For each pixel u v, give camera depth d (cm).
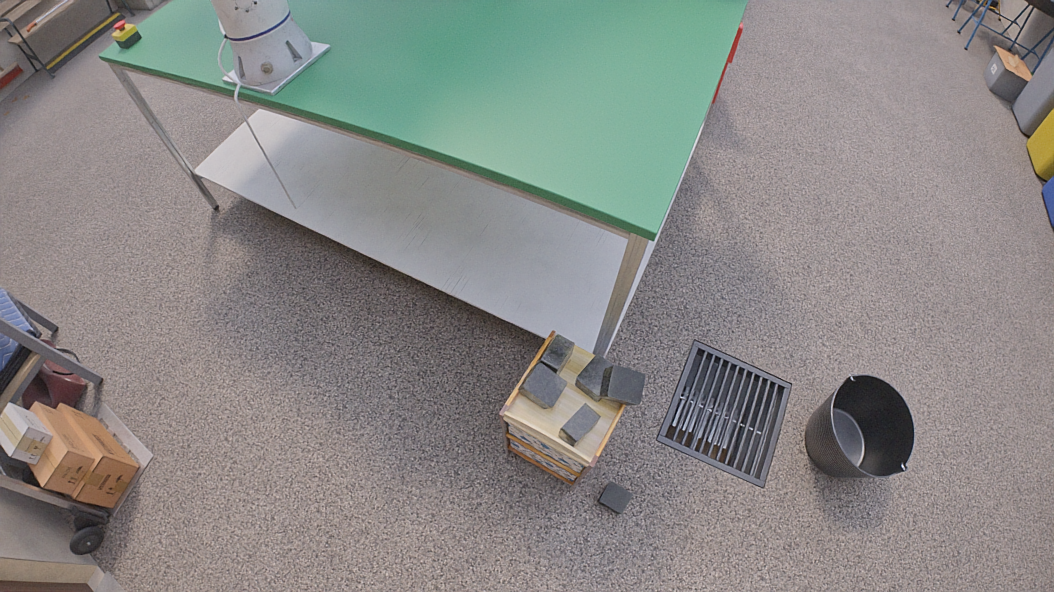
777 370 151.8
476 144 82.6
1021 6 297.2
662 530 128.4
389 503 134.3
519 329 162.3
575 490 135.5
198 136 223.8
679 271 172.5
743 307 164.3
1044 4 205.6
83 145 232.3
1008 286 165.8
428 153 83.7
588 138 82.9
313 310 167.7
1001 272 169.8
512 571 124.2
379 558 126.1
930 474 128.9
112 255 185.3
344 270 176.0
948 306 161.7
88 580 116.0
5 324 109.0
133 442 141.3
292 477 137.8
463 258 149.6
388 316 165.9
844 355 153.3
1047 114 205.0
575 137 83.0
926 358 150.7
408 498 135.1
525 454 129.2
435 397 151.0
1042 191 196.1
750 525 127.2
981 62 274.3
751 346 156.6
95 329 165.5
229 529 128.7
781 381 149.9
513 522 131.3
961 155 211.0
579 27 103.4
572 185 77.1
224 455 140.8
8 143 247.4
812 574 117.8
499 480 137.6
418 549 127.6
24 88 290.2
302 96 93.0
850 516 125.3
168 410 148.3
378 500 134.7
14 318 122.7
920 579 112.1
